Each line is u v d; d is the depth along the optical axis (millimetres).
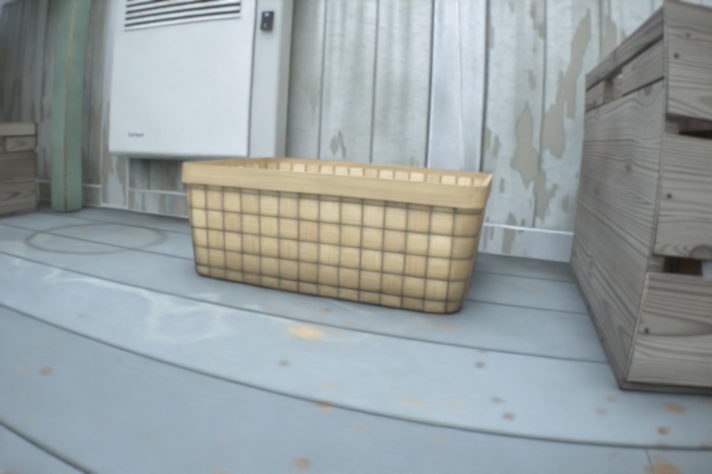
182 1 894
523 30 776
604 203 524
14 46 1183
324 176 541
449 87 831
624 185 433
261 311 525
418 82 851
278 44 850
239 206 587
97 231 861
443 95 837
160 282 598
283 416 325
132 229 896
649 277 330
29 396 304
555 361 418
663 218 320
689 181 309
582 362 414
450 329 496
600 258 518
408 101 862
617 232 448
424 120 858
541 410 334
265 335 462
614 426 303
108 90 1074
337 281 567
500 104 810
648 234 341
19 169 960
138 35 941
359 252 550
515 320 524
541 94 784
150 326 460
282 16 844
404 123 871
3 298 484
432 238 519
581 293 611
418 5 829
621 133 455
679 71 300
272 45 853
